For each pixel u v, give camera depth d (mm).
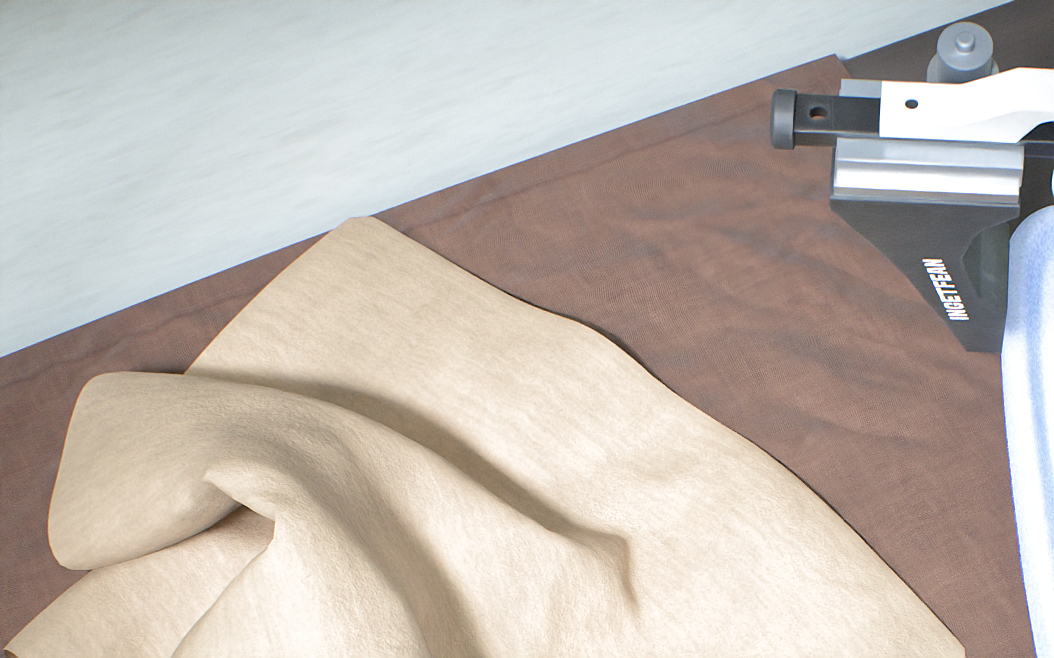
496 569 615
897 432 677
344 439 594
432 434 669
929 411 680
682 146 728
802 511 652
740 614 639
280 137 678
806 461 672
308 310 687
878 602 639
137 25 615
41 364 686
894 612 639
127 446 605
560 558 623
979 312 547
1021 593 651
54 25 600
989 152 485
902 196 496
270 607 540
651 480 665
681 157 726
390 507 599
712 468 662
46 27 599
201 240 699
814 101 489
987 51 488
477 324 682
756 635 636
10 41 597
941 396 683
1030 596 640
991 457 673
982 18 757
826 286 702
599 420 670
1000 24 756
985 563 656
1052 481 653
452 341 677
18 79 610
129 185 664
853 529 661
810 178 722
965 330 558
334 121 684
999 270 550
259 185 691
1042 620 636
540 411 665
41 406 679
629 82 732
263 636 542
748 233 711
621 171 723
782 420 678
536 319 682
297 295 691
